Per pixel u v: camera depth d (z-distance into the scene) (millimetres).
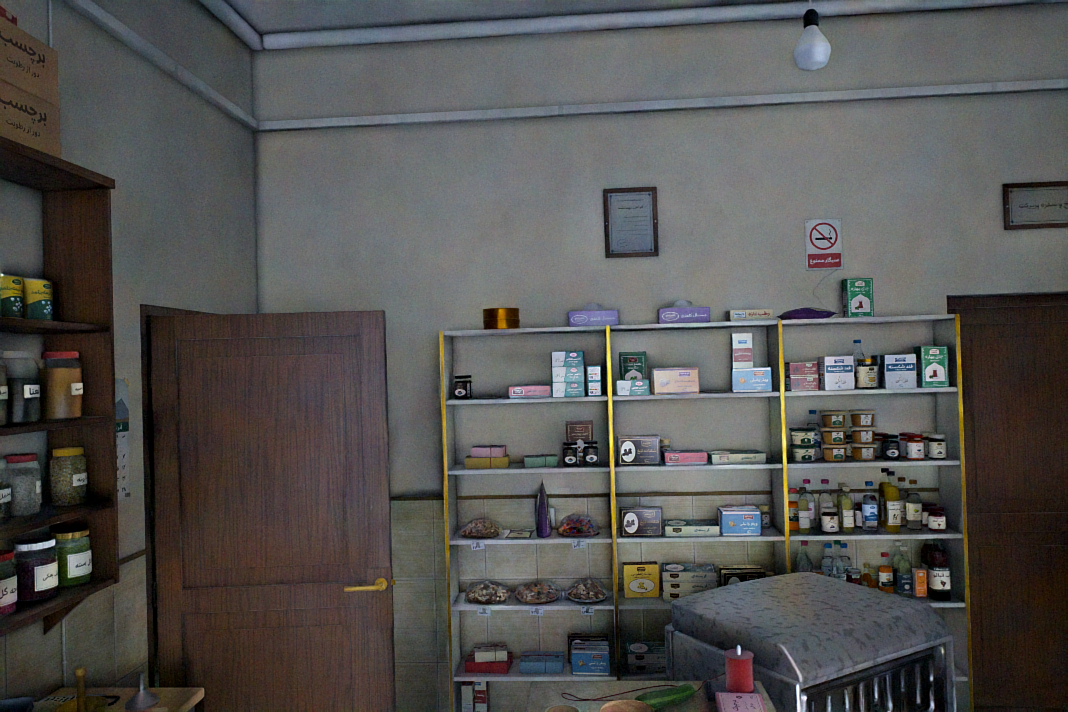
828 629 2516
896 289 3734
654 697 2081
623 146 3836
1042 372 3887
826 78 3769
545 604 3632
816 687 2388
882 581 3610
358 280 3926
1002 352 3902
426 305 3899
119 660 2725
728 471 3783
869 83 3754
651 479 3809
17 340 2285
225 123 3658
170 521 2955
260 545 2977
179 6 3270
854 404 3743
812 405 3757
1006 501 3898
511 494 3858
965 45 3723
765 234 3782
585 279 3843
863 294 3640
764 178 3785
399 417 3903
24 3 2356
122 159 2832
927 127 3732
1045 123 3693
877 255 3743
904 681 2571
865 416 3552
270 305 3957
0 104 1992
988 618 3893
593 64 3851
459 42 3901
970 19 3723
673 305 3810
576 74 3857
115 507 2377
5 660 2201
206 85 3399
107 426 2378
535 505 3849
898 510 3531
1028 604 3880
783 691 2368
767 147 3786
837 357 3581
